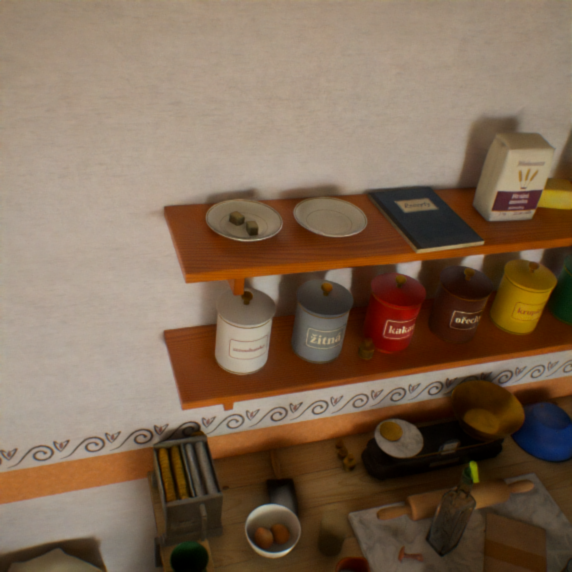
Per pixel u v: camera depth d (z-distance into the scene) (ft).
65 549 5.996
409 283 4.799
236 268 3.777
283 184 4.399
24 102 3.588
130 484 5.736
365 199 4.573
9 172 3.791
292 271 3.906
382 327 4.766
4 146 3.695
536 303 5.048
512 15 4.172
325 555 5.253
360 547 5.342
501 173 4.305
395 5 3.900
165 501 5.480
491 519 5.597
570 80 4.608
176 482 5.106
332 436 6.203
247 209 4.221
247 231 4.040
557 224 4.601
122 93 3.720
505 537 5.474
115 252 4.316
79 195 4.004
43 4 3.335
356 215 4.295
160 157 4.018
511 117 4.642
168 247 4.417
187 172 4.133
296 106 4.092
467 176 4.838
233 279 4.054
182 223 4.078
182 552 4.449
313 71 3.989
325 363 4.729
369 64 4.073
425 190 4.713
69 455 5.293
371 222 4.341
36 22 3.374
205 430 5.616
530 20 4.232
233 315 4.313
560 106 4.716
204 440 5.422
